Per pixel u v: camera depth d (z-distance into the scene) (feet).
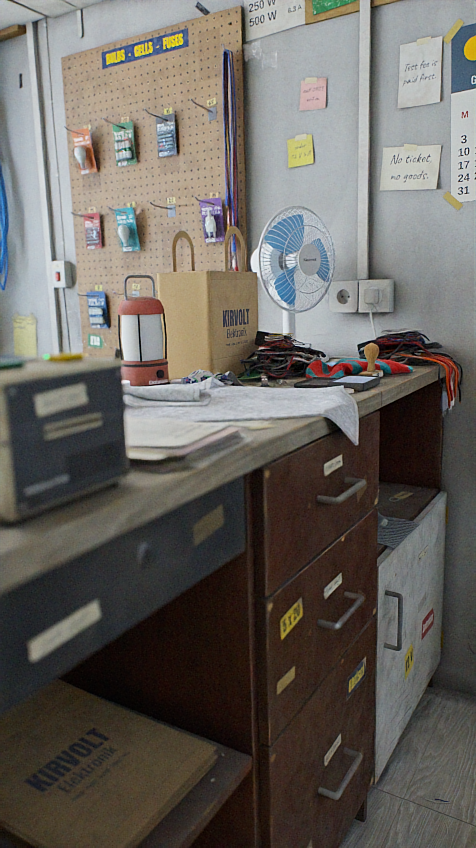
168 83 6.413
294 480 3.025
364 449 3.812
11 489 1.740
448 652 6.071
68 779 2.811
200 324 4.561
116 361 2.057
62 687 3.477
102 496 2.035
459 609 5.938
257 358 4.709
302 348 4.758
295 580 3.125
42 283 7.911
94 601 1.981
